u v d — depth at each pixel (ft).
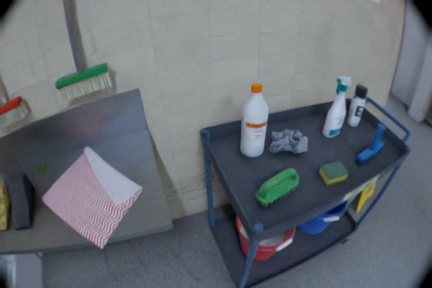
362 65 3.887
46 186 2.393
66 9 1.623
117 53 2.416
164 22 2.378
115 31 2.228
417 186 4.855
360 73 4.015
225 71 3.092
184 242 4.427
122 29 2.247
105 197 2.293
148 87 2.859
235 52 2.949
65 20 1.861
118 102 2.788
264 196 2.016
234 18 2.614
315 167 2.470
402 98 8.993
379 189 5.039
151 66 2.690
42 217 2.022
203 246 4.351
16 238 1.729
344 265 3.664
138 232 1.997
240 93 3.412
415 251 3.336
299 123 3.128
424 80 6.391
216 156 2.675
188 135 3.583
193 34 2.603
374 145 2.407
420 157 5.797
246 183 2.352
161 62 2.704
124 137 3.101
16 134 2.352
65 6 1.595
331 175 2.224
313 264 3.826
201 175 4.256
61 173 2.577
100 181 2.468
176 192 4.322
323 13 2.875
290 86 3.638
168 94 3.034
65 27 1.917
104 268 3.856
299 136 2.743
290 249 3.722
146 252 4.228
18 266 2.640
